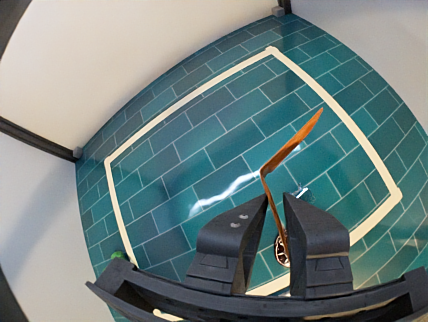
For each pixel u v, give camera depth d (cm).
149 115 56.8
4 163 29.5
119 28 38.1
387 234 24.9
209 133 46.8
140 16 38.2
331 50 41.5
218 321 5.5
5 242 20.3
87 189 59.3
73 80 42.8
